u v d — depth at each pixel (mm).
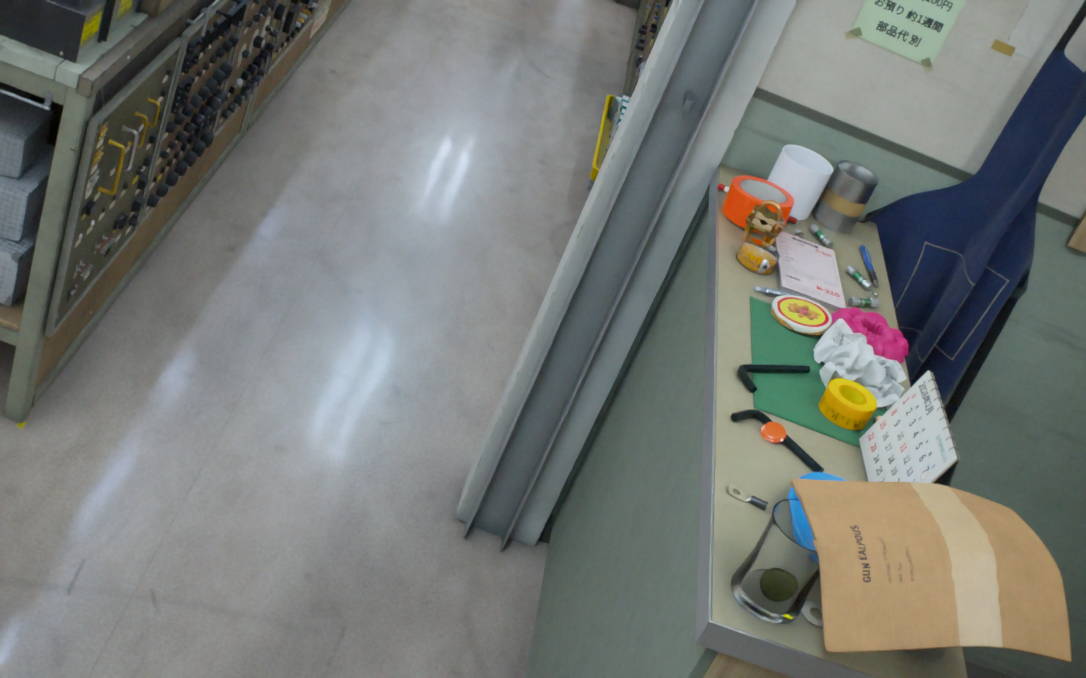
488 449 2730
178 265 3222
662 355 2308
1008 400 2570
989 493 2676
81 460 2583
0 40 2235
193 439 2745
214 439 2767
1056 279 2438
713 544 1500
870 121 2340
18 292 2550
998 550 1392
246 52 3294
